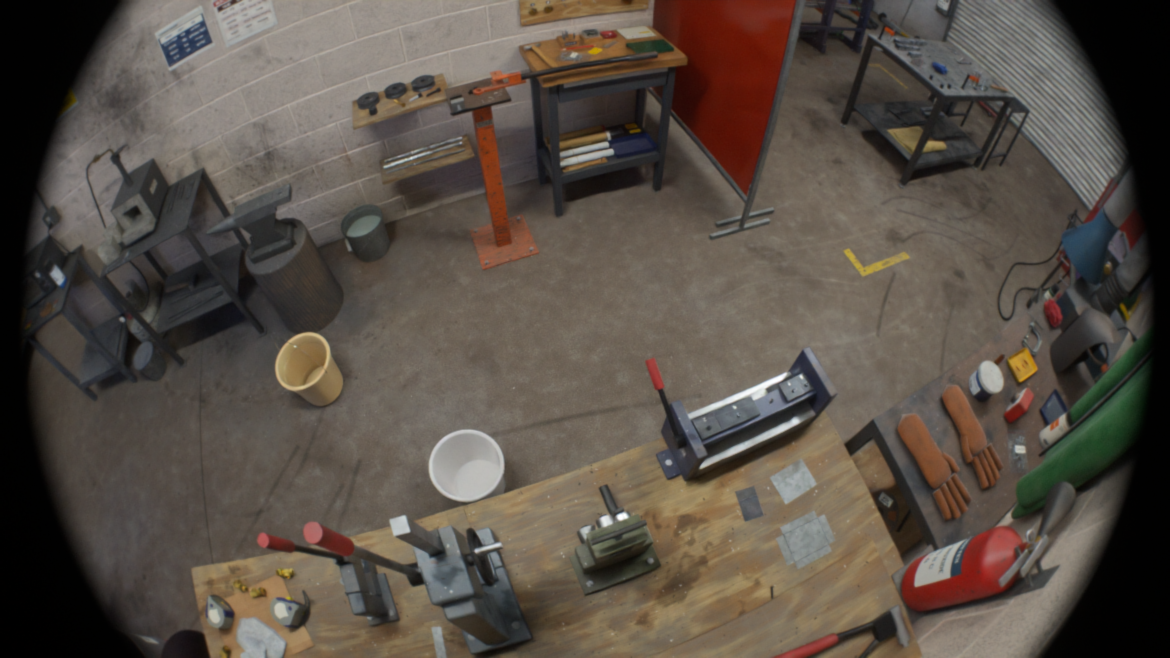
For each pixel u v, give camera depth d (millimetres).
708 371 2315
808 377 1171
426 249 2720
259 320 2469
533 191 2957
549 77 2048
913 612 786
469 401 2235
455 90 1975
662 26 2722
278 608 904
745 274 2623
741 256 2690
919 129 3183
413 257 2690
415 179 2683
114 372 2052
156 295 2253
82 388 1970
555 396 2252
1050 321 1355
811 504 1119
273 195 1906
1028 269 2714
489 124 2066
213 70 1619
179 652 961
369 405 2213
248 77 1753
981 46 3875
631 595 1018
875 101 3743
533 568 1053
